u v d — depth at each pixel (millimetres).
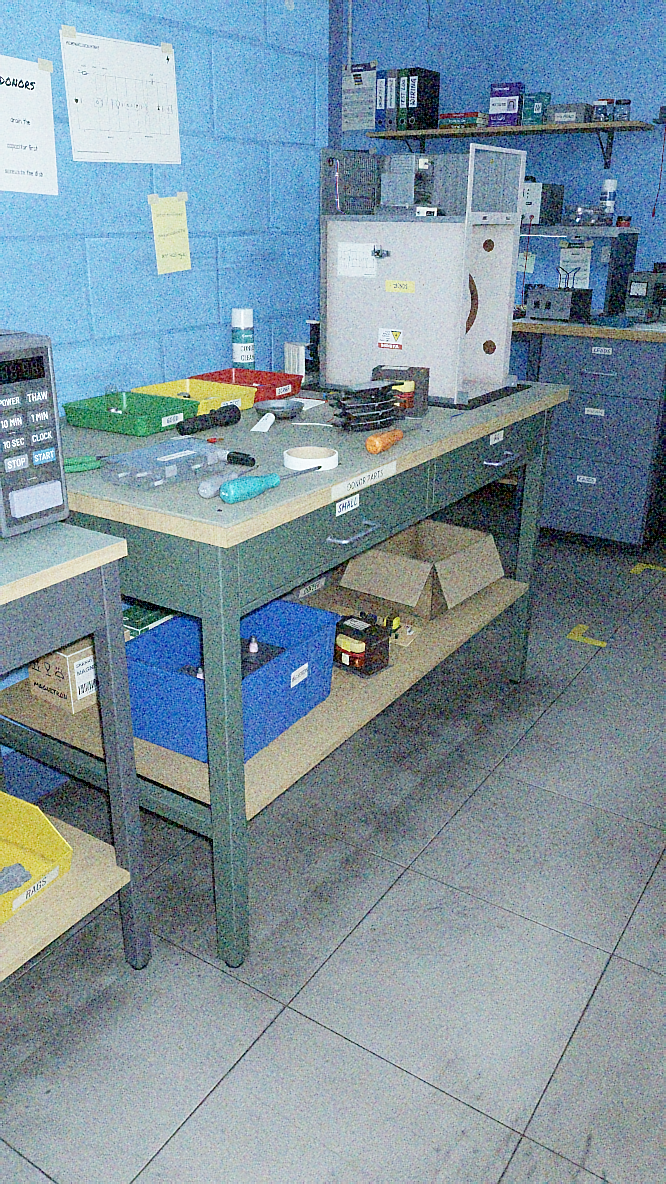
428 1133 1265
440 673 2535
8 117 1567
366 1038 1411
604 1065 1369
